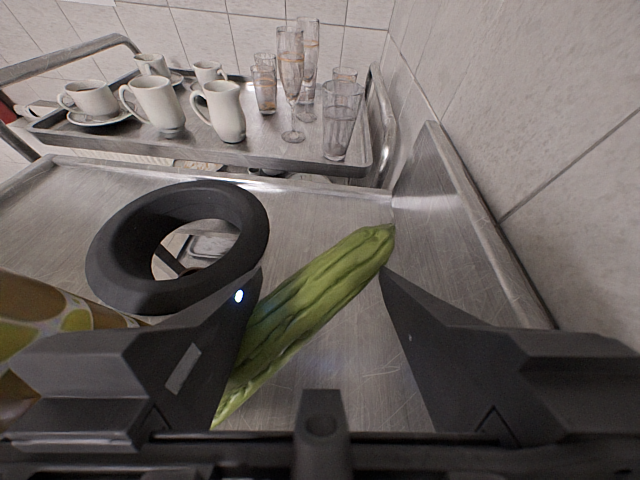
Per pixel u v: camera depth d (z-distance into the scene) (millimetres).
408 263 293
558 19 153
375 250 118
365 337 248
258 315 107
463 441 51
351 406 209
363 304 271
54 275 269
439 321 72
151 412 54
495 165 195
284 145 503
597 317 115
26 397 100
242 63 799
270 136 523
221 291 94
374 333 251
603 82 124
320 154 490
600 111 124
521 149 171
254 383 102
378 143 654
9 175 1417
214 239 1044
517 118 177
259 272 121
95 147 452
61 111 493
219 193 356
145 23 732
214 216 401
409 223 304
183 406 66
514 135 178
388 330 254
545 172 150
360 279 115
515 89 182
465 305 177
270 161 441
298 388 215
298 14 681
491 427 54
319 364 228
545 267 143
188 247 987
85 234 308
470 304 171
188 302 250
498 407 51
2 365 91
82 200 347
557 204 140
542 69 161
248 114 585
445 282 207
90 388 52
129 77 646
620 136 114
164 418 58
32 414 50
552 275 139
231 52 775
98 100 468
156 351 55
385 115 408
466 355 61
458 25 281
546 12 163
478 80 230
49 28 768
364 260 115
